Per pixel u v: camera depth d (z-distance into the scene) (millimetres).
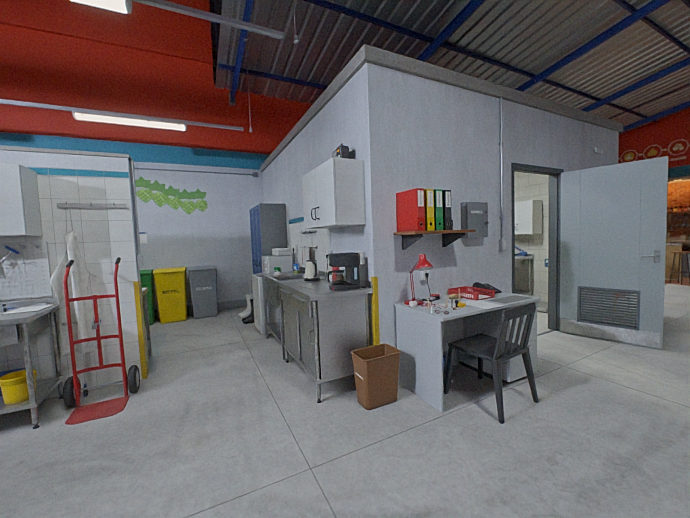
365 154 2592
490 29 5112
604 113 8657
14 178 2304
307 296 2412
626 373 2730
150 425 2225
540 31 5270
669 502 1420
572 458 1738
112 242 2846
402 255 2730
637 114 8790
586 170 3582
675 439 1846
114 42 5042
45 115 4739
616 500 1449
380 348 2572
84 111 3668
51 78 4750
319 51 5217
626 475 1595
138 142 5318
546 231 5377
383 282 2648
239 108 6059
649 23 5205
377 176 2576
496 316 2663
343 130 2927
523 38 5400
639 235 3271
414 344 2499
